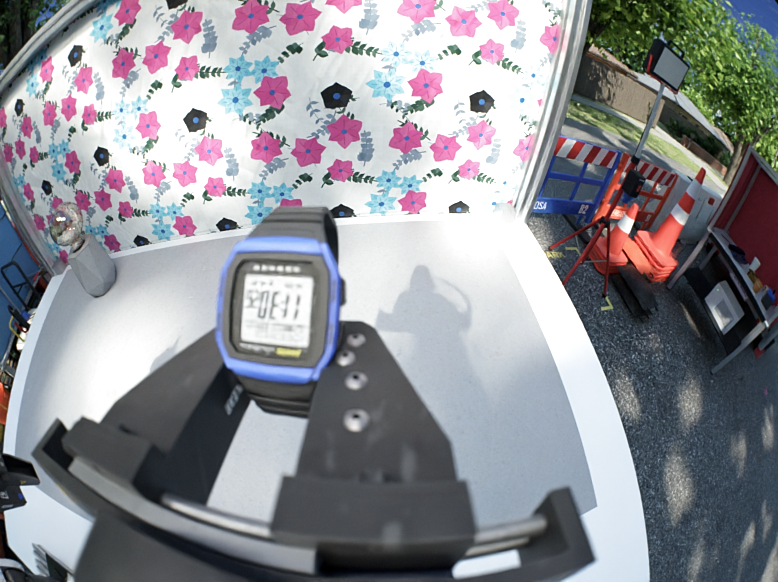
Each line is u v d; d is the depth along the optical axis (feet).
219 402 0.270
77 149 1.061
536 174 1.819
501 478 1.101
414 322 1.593
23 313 2.698
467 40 1.190
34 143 0.771
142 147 1.304
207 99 1.232
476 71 1.349
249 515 0.940
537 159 1.722
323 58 1.216
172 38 0.849
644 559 0.665
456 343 1.525
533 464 1.132
